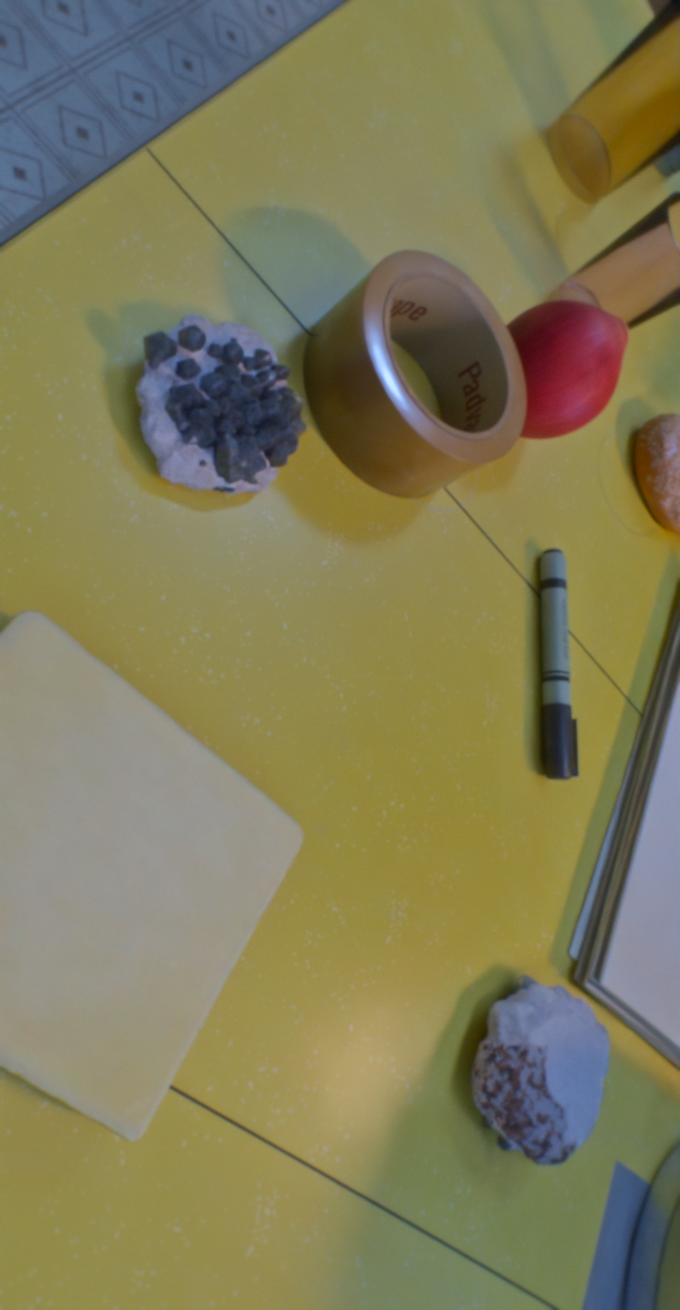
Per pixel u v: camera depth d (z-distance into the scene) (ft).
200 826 0.848
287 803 1.013
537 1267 1.128
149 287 1.027
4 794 0.733
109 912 0.771
